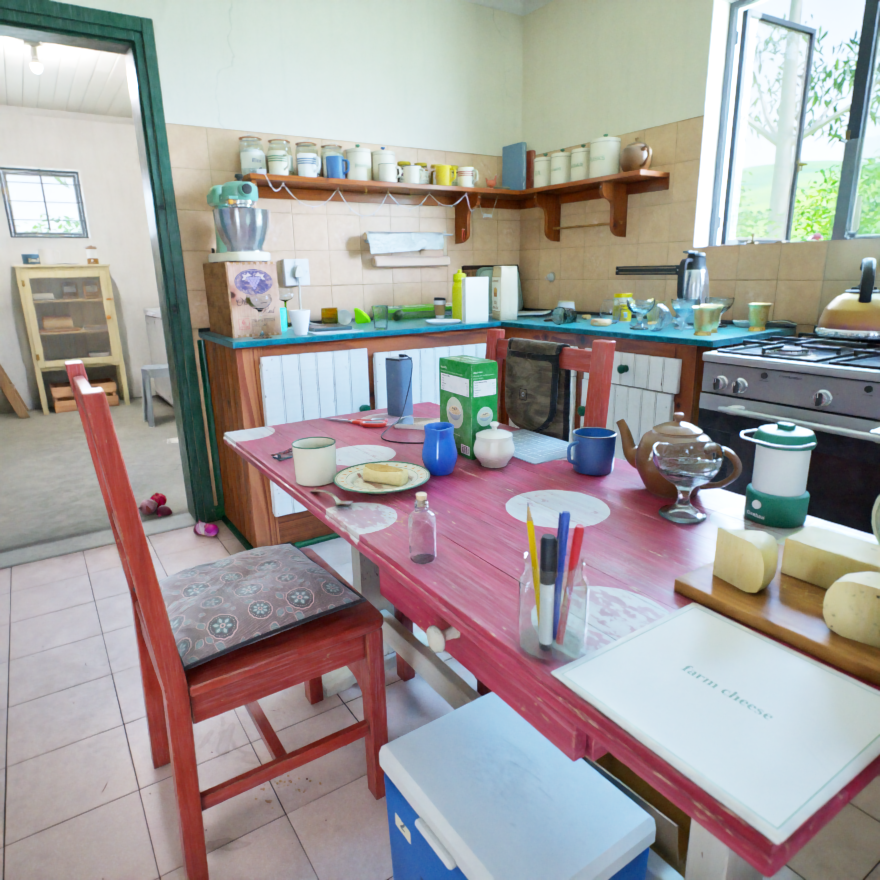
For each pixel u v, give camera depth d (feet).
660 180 9.136
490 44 10.723
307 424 5.662
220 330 8.587
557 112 10.662
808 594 2.479
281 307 9.690
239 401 8.037
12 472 12.476
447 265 10.965
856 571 2.407
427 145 10.478
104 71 13.944
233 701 3.788
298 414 8.340
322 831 4.332
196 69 8.372
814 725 1.841
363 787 4.694
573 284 10.993
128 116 17.922
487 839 2.988
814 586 2.539
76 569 8.285
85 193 18.023
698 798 1.646
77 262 18.277
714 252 8.683
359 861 4.107
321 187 9.367
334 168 8.973
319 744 4.235
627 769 4.582
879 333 6.324
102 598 7.525
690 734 1.816
